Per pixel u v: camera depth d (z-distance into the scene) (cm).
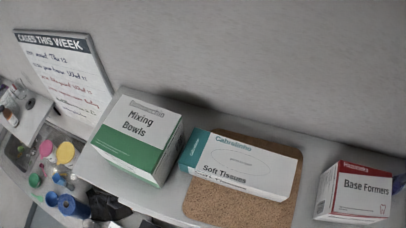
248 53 38.6
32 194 107.7
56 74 67.0
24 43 57.4
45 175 116.4
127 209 111.6
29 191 109.5
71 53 53.3
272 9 30.0
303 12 28.5
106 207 109.0
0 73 103.8
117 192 43.2
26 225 154.8
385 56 27.2
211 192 43.8
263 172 41.2
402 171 43.2
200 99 54.2
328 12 26.7
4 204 125.9
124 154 37.1
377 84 32.3
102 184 44.0
